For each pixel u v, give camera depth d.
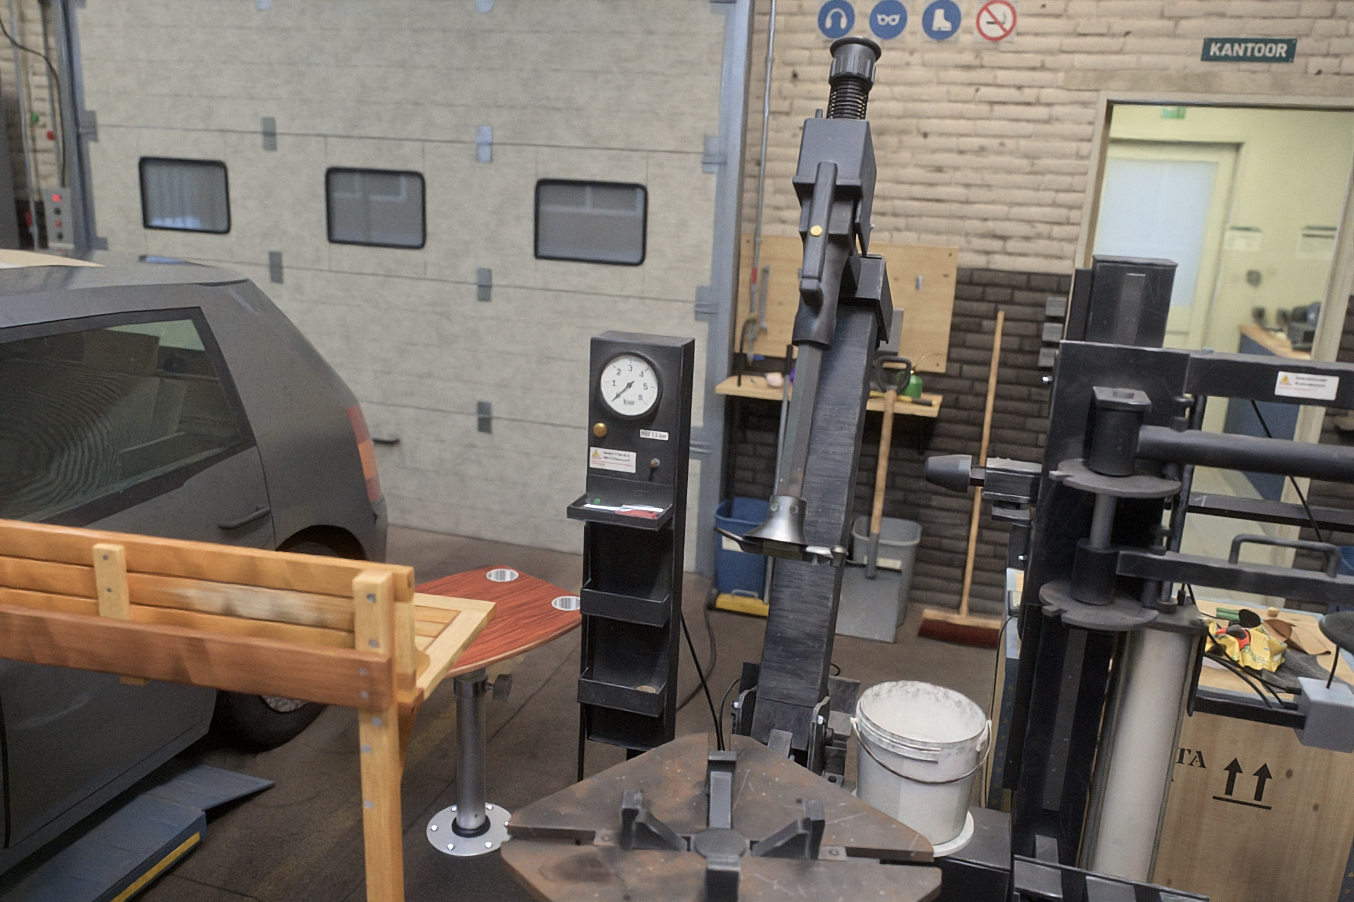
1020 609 2.518
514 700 3.567
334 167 4.795
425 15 4.507
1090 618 1.671
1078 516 1.794
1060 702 1.893
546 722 3.438
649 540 1.943
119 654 1.479
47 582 1.544
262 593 1.481
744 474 4.641
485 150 4.567
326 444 3.230
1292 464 1.588
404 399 4.984
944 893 1.957
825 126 1.814
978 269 4.157
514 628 2.615
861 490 4.503
